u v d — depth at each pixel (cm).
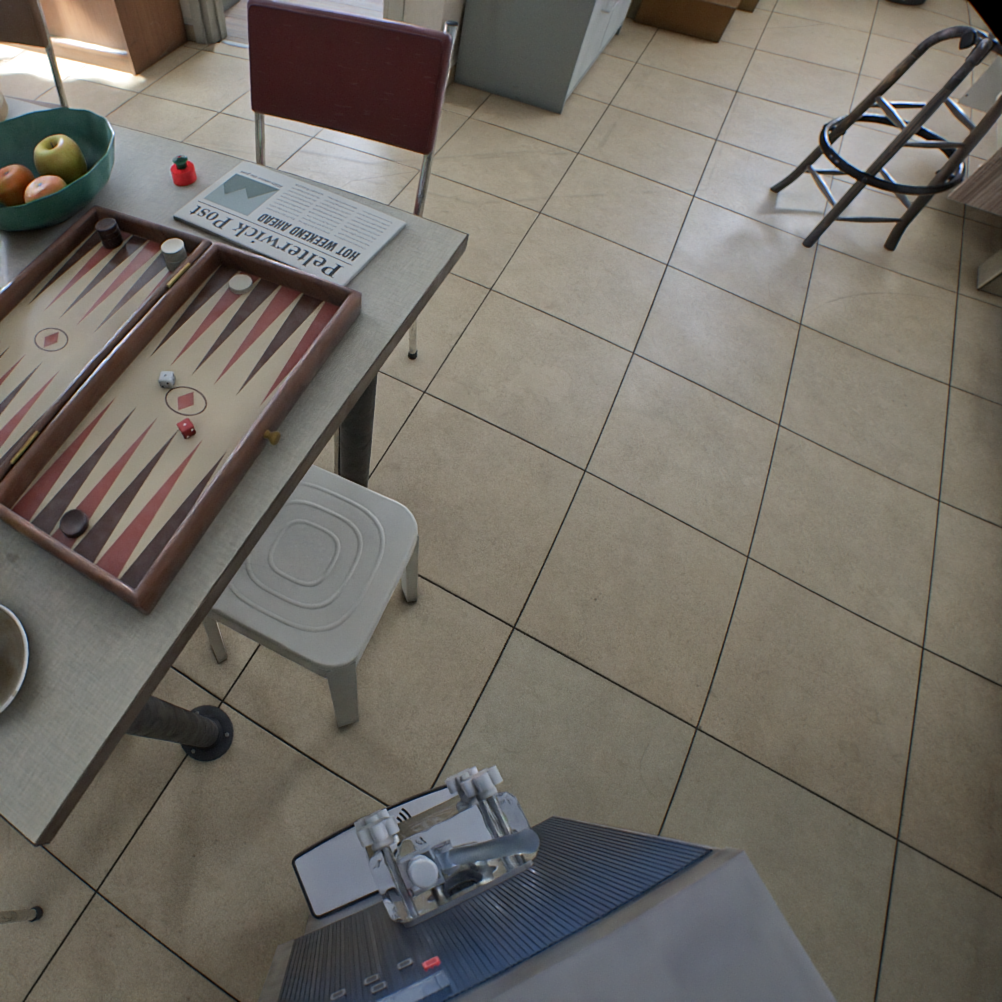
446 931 46.9
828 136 161.3
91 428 56.0
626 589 122.8
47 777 43.1
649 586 122.8
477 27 193.4
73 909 100.1
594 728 110.9
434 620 122.1
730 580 122.4
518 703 113.9
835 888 95.4
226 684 118.1
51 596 49.6
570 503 132.5
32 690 46.1
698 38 232.0
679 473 134.6
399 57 82.8
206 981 94.6
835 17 238.0
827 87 211.7
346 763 110.6
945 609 116.7
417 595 124.6
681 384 146.1
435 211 178.3
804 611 118.3
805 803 101.8
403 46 81.2
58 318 62.9
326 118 96.7
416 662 118.5
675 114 204.4
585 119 202.8
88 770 43.5
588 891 41.0
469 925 45.6
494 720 112.8
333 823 106.0
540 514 131.4
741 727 108.8
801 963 31.6
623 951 32.4
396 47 81.8
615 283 162.7
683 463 135.7
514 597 123.4
